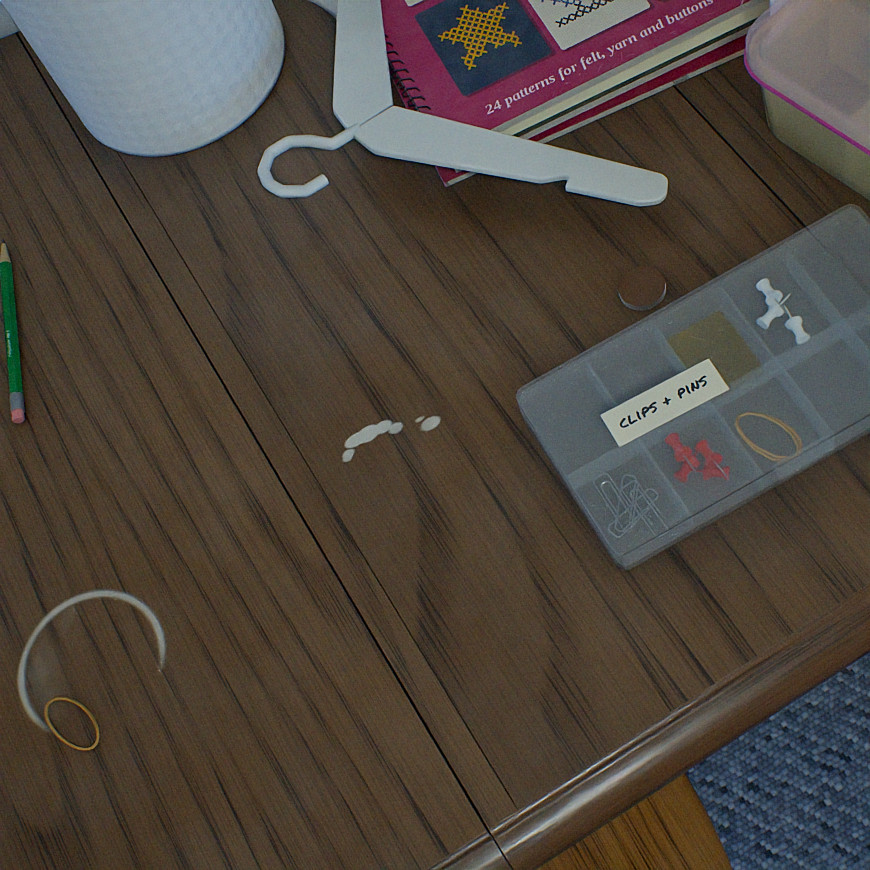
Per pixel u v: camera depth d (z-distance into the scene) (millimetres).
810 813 1373
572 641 705
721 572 705
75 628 763
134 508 789
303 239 847
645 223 804
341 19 867
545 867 965
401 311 811
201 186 880
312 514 765
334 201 855
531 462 753
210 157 889
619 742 678
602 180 790
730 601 698
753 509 717
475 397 777
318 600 742
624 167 794
